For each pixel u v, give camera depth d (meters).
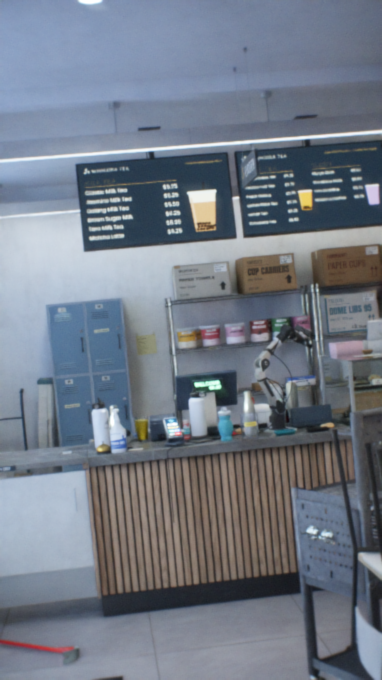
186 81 5.105
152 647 4.710
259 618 4.997
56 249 7.975
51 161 6.801
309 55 4.896
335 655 3.985
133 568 5.270
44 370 7.986
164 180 5.914
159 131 5.154
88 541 5.235
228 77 5.126
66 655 4.599
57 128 5.686
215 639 4.740
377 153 6.048
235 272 8.124
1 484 5.183
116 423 5.248
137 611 5.285
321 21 4.321
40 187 7.952
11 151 5.081
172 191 5.911
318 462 5.359
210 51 4.645
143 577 5.276
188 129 5.169
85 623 5.187
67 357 7.545
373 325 5.865
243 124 5.197
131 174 5.901
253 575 5.345
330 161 6.017
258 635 4.739
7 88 4.988
